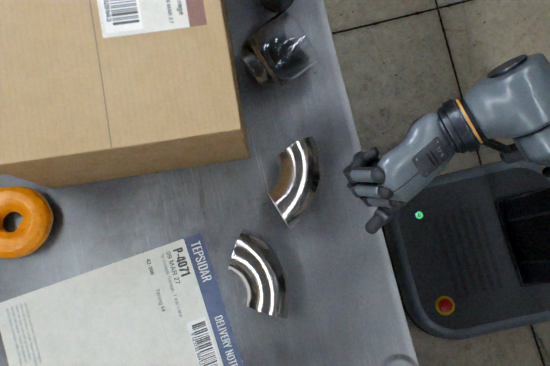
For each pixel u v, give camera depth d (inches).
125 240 33.85
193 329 33.15
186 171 34.44
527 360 67.50
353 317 33.30
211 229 33.96
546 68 24.42
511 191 60.18
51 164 27.85
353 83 71.96
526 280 58.16
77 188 34.26
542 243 52.48
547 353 67.62
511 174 60.43
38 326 33.12
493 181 60.32
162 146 27.68
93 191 34.24
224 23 27.63
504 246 59.40
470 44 72.69
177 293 33.43
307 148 32.25
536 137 25.00
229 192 34.27
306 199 31.99
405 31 72.90
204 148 30.18
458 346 67.64
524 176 60.40
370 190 26.99
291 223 32.15
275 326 33.21
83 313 33.24
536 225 52.72
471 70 72.23
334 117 34.94
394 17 73.15
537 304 58.63
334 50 35.52
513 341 67.77
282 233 33.95
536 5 73.38
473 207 59.93
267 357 32.98
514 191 60.18
